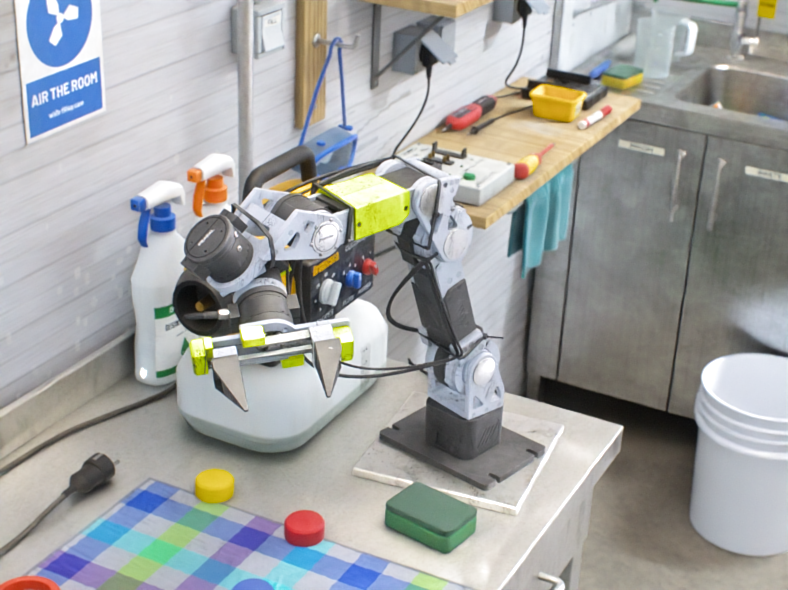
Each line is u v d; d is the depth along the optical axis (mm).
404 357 2923
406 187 1565
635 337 3431
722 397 3284
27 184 1732
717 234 3237
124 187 1912
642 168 3258
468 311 1697
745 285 3253
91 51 1778
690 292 3321
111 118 1851
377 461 1788
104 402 1902
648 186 3268
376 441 1831
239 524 1668
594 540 3196
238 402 1368
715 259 3262
